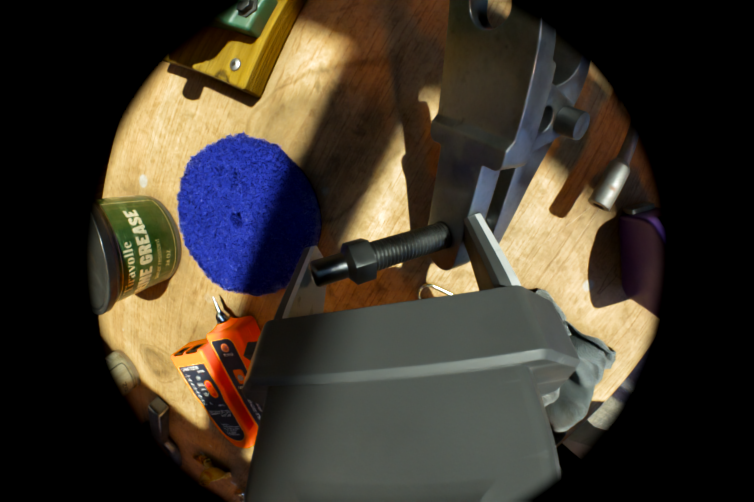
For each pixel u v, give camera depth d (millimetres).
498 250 106
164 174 227
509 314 71
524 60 80
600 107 157
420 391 66
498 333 68
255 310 248
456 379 65
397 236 142
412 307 82
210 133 209
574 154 170
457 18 99
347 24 171
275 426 68
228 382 255
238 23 143
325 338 82
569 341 72
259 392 84
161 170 226
